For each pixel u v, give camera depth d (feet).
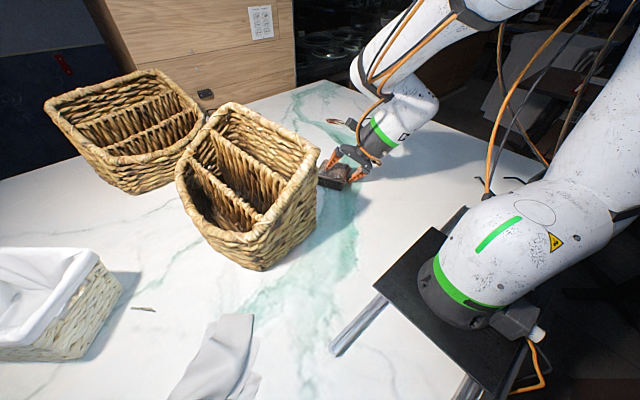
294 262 1.903
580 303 4.584
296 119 3.632
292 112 3.801
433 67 9.194
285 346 1.487
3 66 4.131
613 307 4.532
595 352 4.008
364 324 1.556
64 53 4.495
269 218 1.497
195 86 3.579
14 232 2.108
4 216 2.240
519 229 1.010
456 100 11.319
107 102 2.417
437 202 2.382
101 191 2.486
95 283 1.494
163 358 1.441
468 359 1.367
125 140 2.252
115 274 1.827
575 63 7.285
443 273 1.417
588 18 1.071
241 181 2.149
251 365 1.410
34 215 2.250
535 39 7.881
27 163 4.981
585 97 5.703
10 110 4.447
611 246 5.508
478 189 2.520
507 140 8.613
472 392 1.278
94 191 2.486
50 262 1.459
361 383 1.357
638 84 0.982
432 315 1.537
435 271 1.505
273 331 1.548
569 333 4.213
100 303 1.549
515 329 1.326
